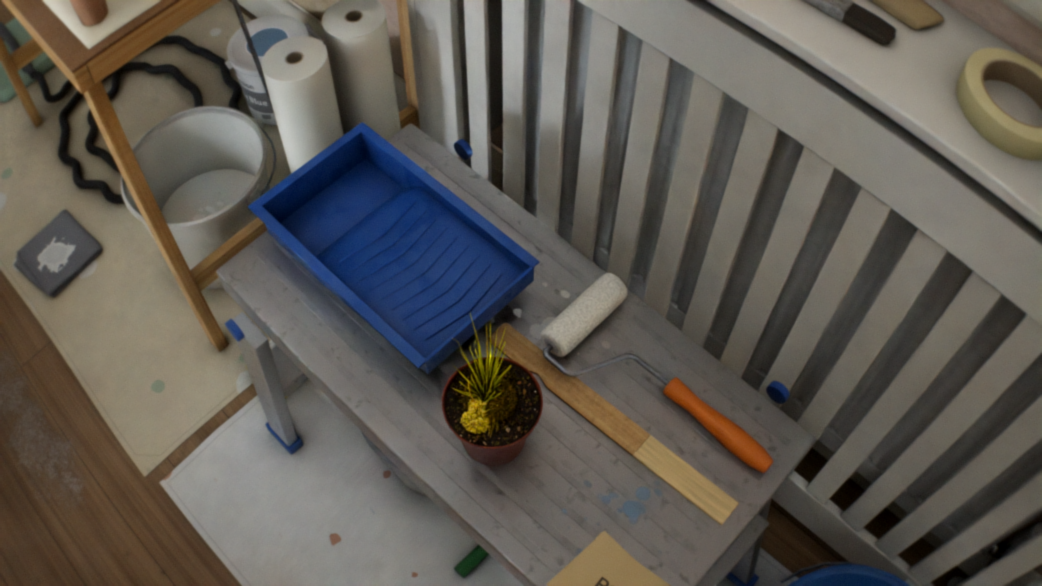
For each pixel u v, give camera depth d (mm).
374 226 946
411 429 862
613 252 1165
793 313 1108
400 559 1288
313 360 900
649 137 953
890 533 1087
